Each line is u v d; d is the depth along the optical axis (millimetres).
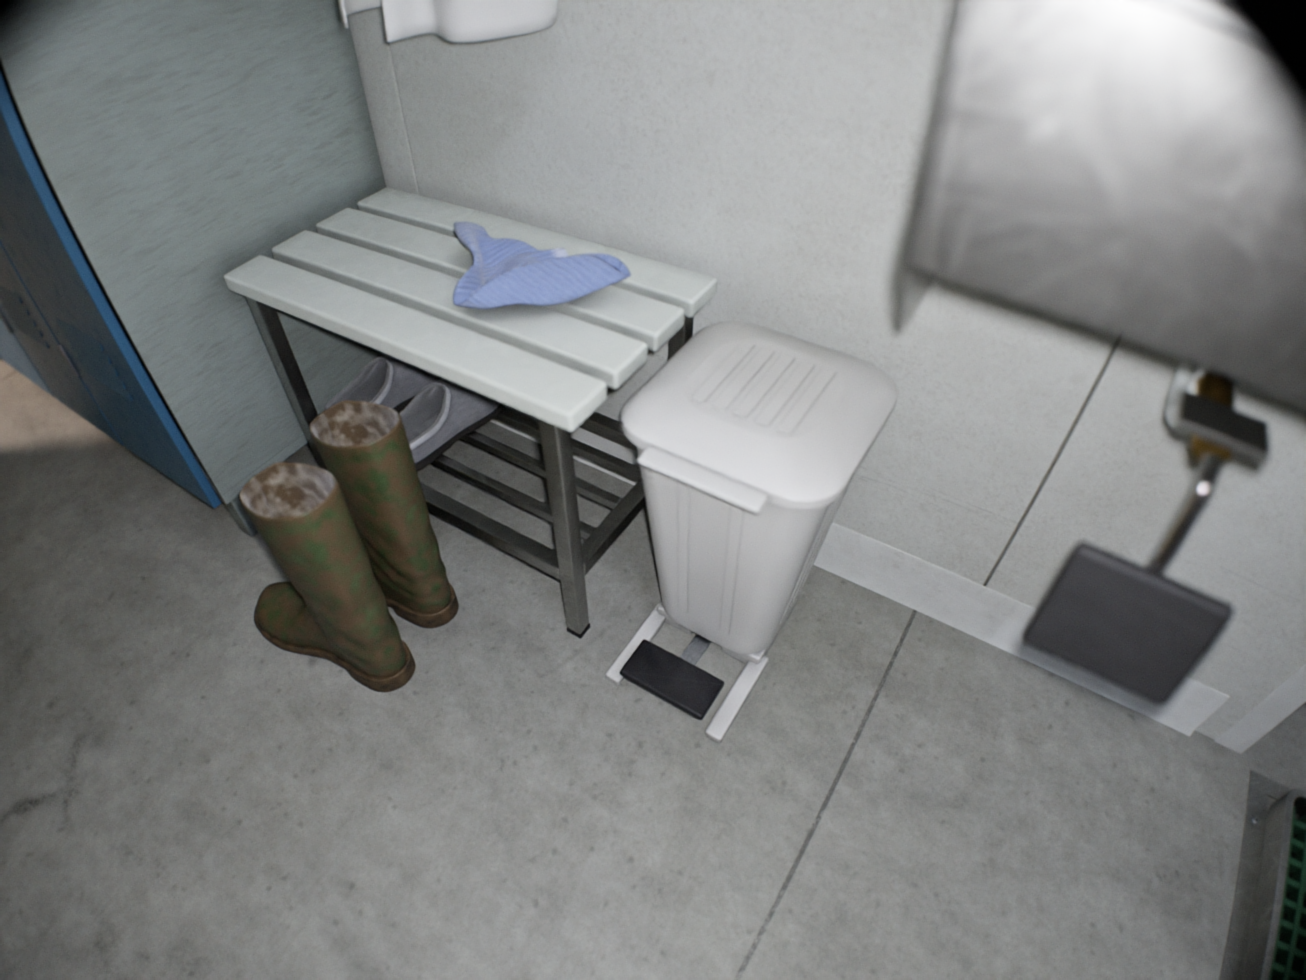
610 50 779
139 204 815
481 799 904
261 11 829
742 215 831
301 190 1002
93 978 751
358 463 812
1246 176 275
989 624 1023
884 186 717
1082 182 320
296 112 939
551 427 755
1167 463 728
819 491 686
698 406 750
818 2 631
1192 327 332
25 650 1060
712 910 811
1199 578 787
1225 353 329
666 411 752
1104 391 722
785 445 709
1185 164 288
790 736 951
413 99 982
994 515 905
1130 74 278
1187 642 435
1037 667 1008
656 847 860
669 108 790
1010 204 347
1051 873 818
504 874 842
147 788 912
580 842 866
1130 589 443
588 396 733
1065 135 311
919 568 1032
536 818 887
